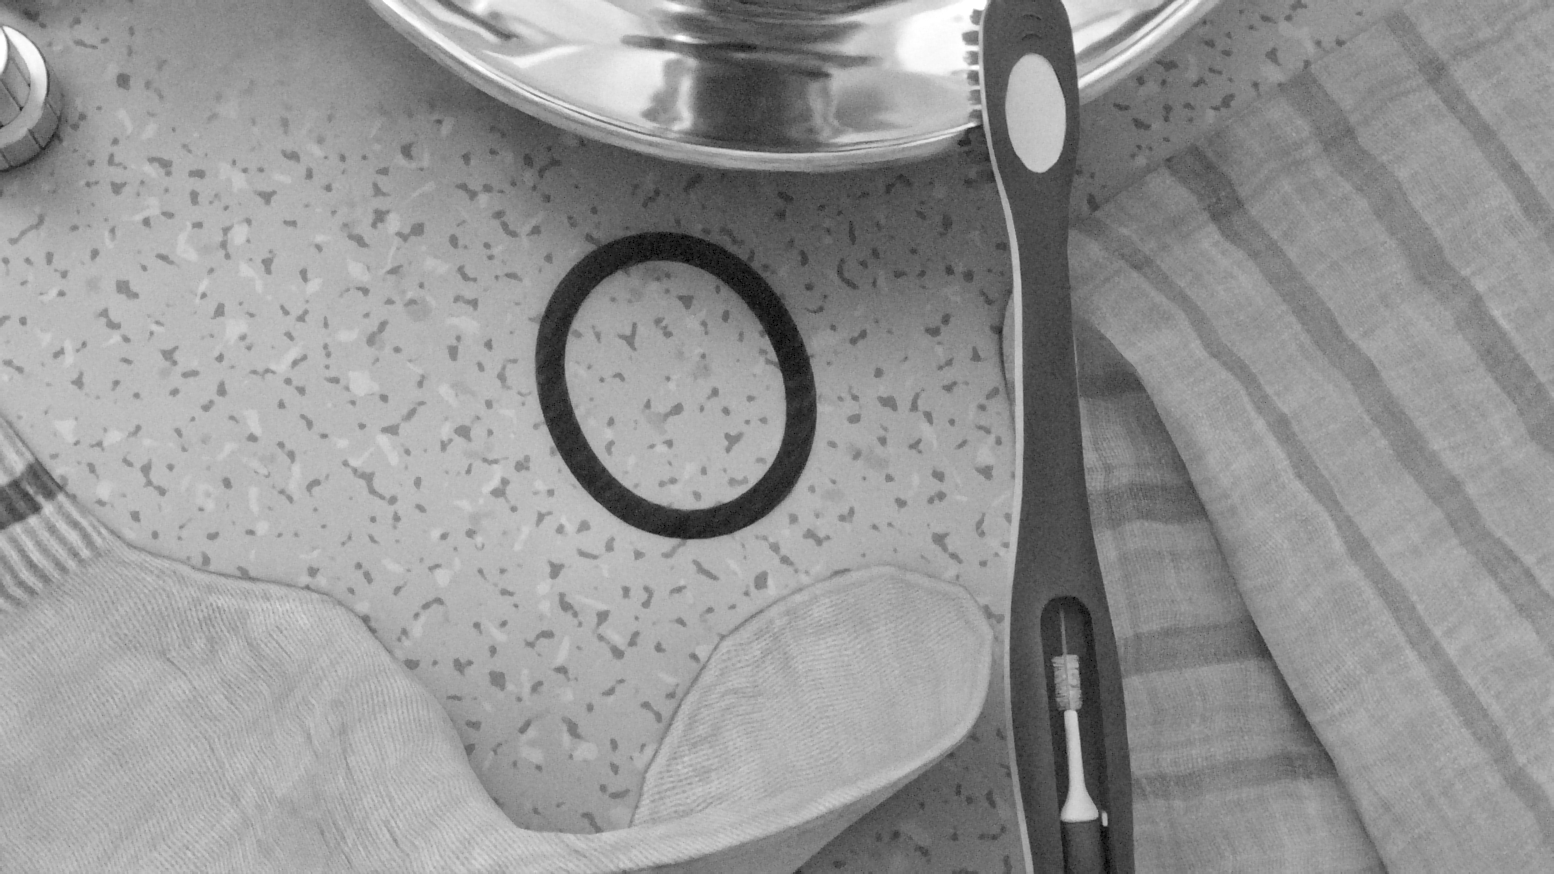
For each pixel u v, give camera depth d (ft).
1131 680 1.198
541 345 1.231
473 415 1.229
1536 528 1.205
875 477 1.224
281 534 1.214
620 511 1.213
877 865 1.181
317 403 1.229
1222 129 1.261
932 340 1.240
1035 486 1.099
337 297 1.242
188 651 1.193
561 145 1.261
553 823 1.184
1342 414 1.205
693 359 1.236
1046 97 1.076
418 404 1.230
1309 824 1.183
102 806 1.176
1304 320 1.225
